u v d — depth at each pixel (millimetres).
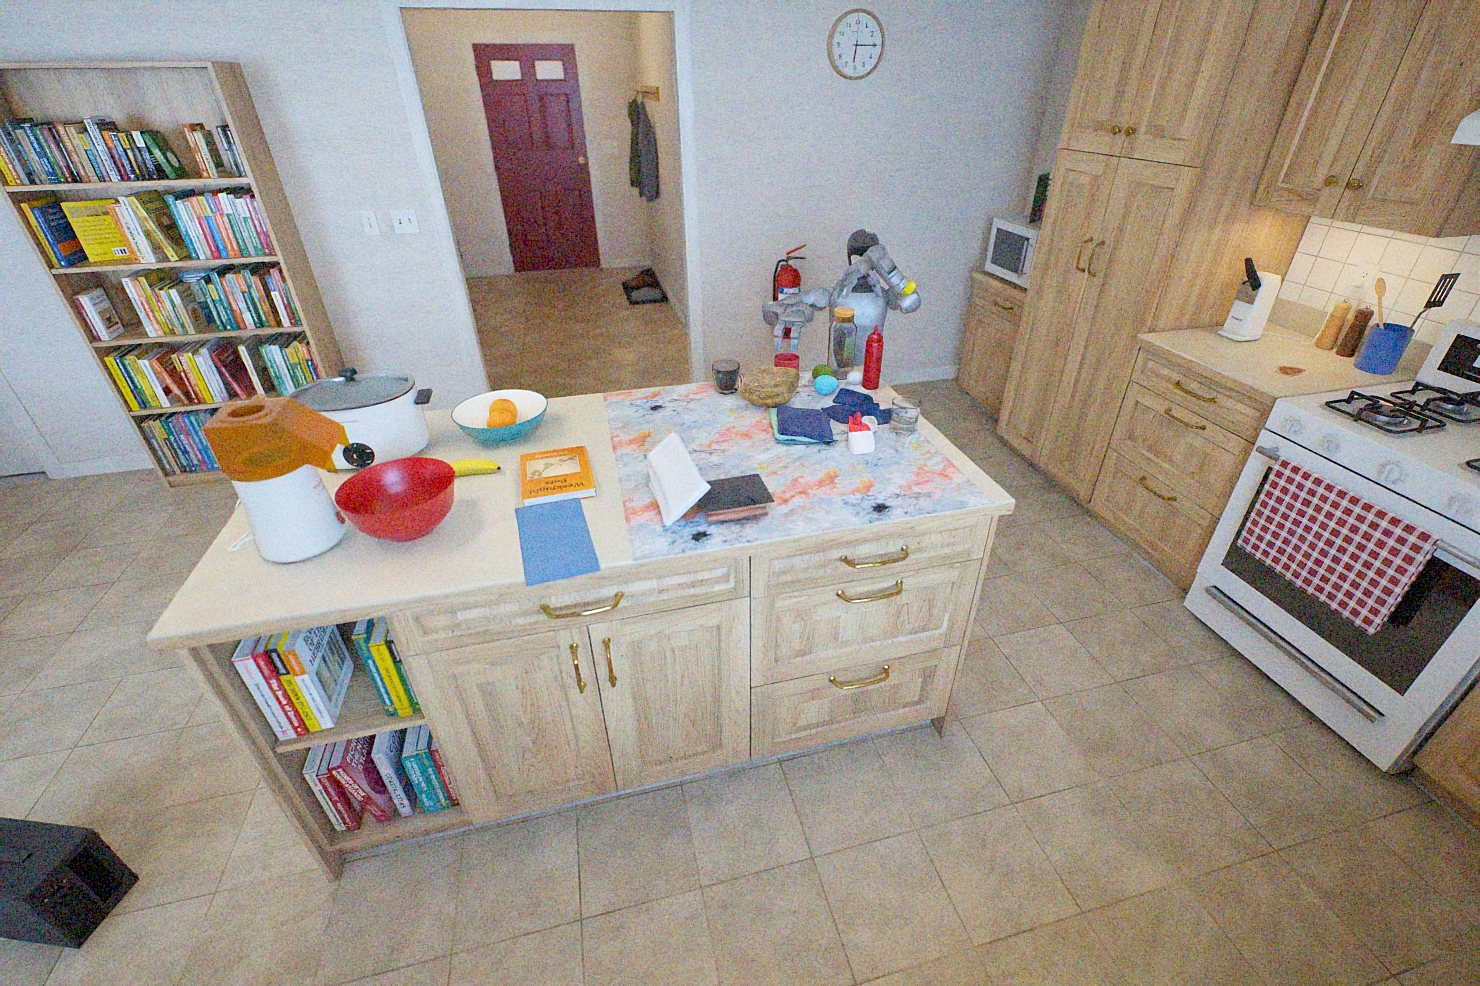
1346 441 1896
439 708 1502
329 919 1644
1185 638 2452
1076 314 2927
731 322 3963
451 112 6140
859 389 2131
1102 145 2657
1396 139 1958
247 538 1406
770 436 1856
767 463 1728
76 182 2661
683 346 5108
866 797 1918
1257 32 2078
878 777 1973
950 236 4030
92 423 3377
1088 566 2813
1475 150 1786
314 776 1593
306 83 2897
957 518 1560
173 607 1268
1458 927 1617
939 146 3732
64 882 1541
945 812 1878
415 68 3017
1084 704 2198
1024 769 1993
